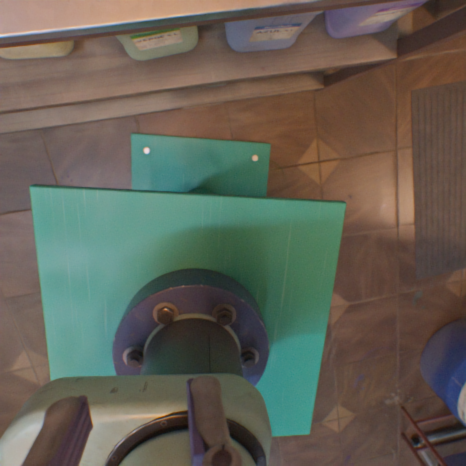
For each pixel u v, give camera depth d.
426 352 1.445
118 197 0.351
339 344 1.407
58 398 0.217
